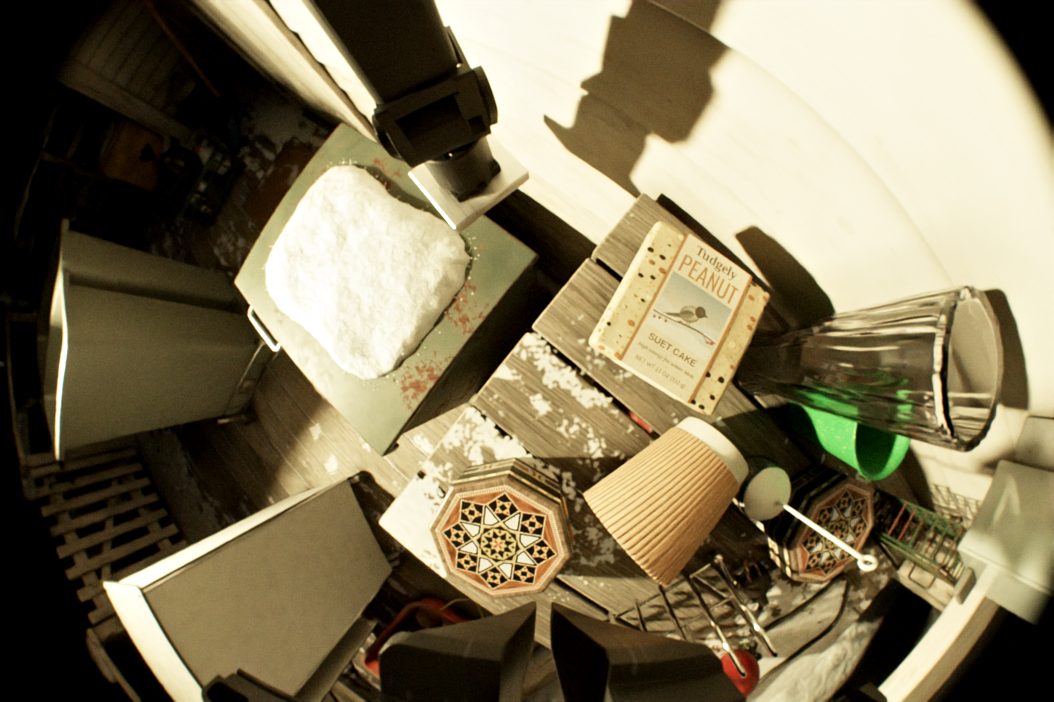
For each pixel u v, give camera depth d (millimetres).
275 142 1161
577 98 241
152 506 1297
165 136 1076
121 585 261
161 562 452
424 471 296
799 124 125
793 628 262
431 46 108
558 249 709
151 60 656
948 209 77
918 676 118
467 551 241
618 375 280
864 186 120
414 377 496
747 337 209
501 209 728
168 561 449
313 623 604
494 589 240
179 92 829
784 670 261
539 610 288
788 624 263
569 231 570
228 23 476
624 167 286
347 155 506
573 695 66
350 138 506
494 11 181
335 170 496
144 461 1299
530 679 802
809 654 258
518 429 288
